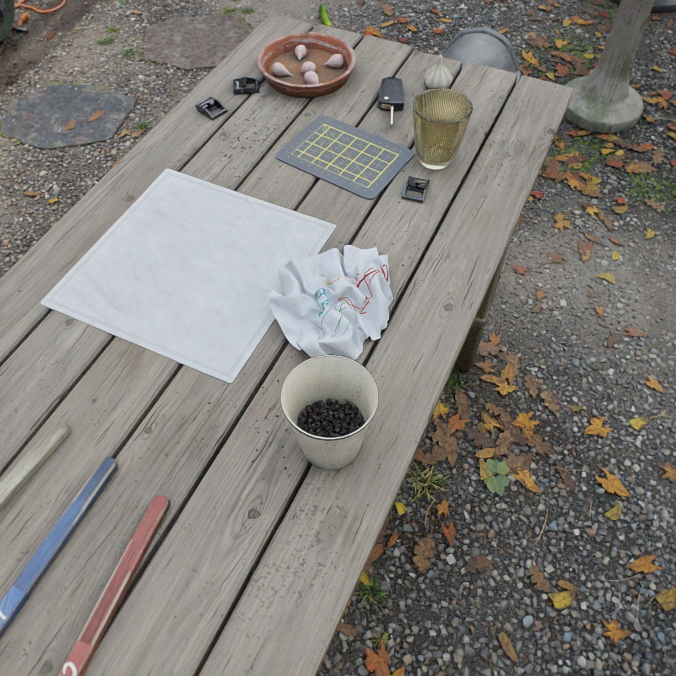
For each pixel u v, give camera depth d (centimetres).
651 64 262.5
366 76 114.8
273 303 80.5
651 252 201.5
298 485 71.7
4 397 76.8
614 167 225.5
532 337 183.1
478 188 97.7
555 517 152.9
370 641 136.5
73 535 67.1
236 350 80.5
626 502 154.7
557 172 222.4
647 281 194.3
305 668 59.8
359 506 68.9
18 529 67.5
